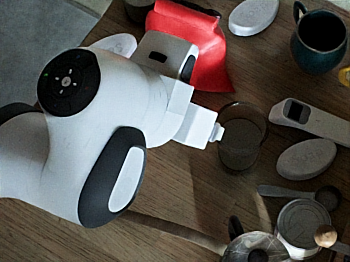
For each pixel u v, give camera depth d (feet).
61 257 3.933
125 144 2.657
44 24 7.894
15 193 2.808
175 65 2.955
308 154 4.013
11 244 3.965
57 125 2.581
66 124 2.562
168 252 3.926
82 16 7.915
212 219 3.983
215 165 4.091
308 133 4.142
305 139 4.130
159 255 3.922
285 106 4.036
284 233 3.755
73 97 2.539
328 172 4.057
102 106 2.559
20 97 7.598
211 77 4.024
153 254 3.925
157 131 2.905
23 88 7.634
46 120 2.811
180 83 2.908
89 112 2.537
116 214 2.742
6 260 3.935
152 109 2.821
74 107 2.534
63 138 2.593
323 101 4.208
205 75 3.985
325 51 3.990
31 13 7.947
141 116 2.752
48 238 3.971
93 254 3.934
